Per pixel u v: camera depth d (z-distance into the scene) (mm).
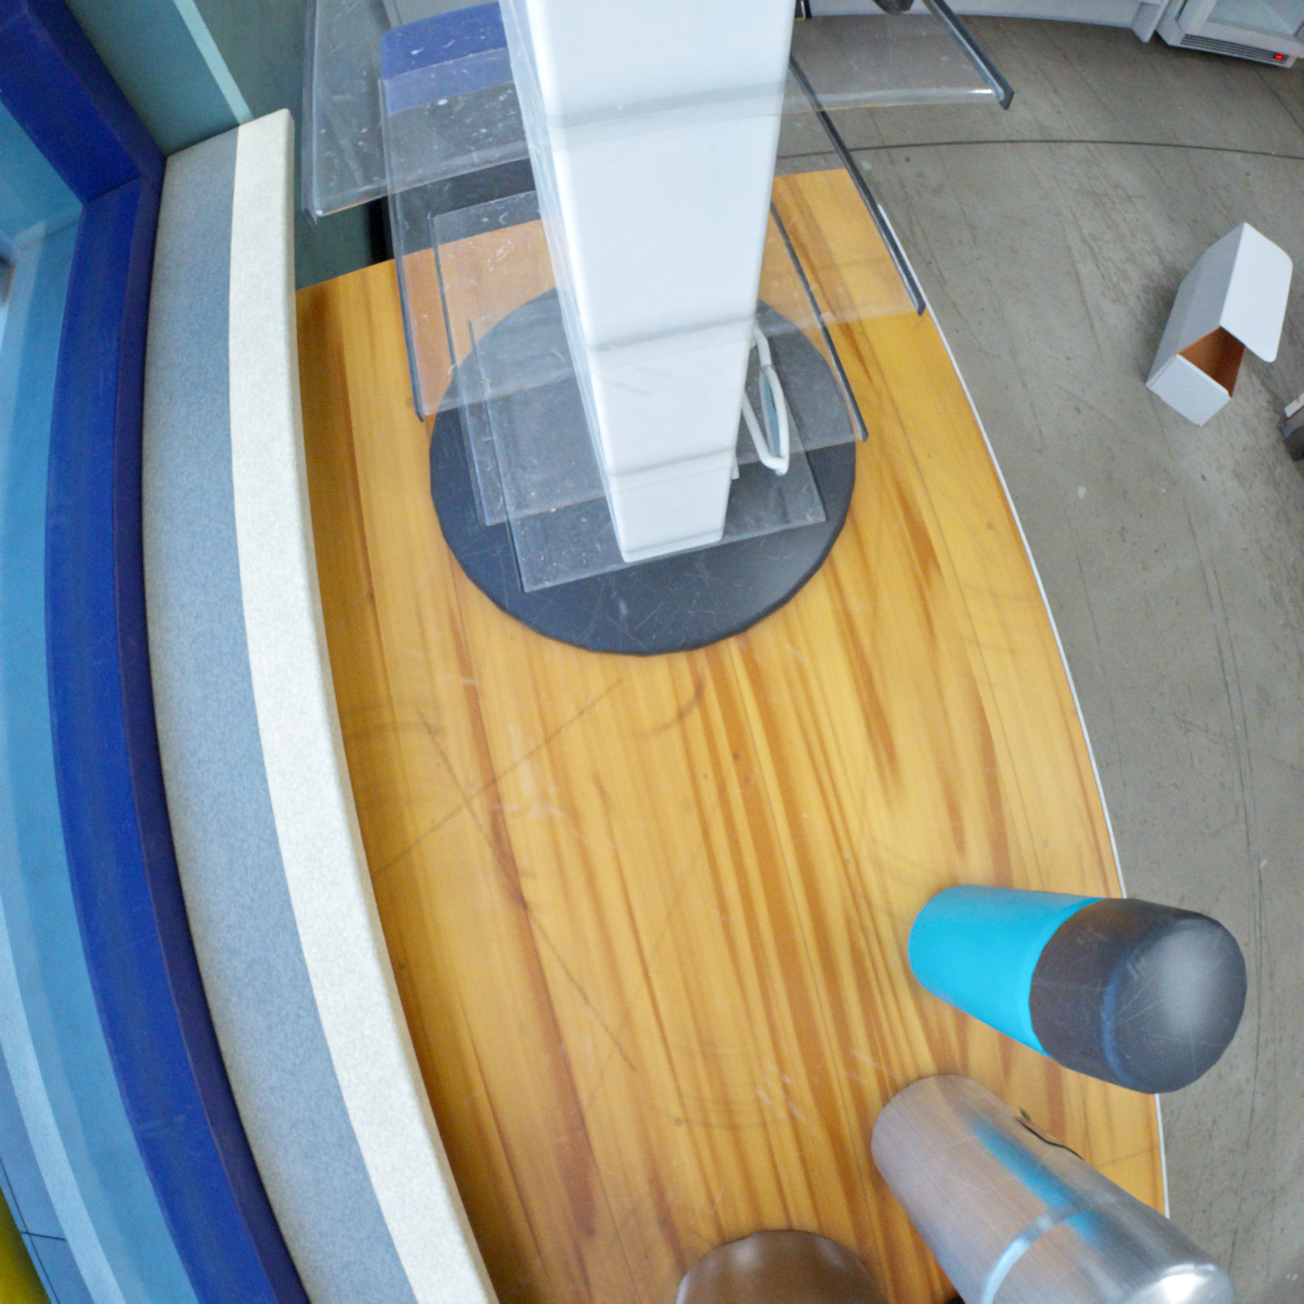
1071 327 1387
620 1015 451
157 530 454
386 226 896
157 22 404
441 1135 436
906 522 509
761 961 456
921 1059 440
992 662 489
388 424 531
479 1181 429
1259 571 1280
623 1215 423
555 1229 421
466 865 471
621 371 281
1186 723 1227
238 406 470
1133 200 1463
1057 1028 254
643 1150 433
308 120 168
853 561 504
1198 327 1187
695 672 492
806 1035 446
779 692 488
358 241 877
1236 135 1532
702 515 432
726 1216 422
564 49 145
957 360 1371
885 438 521
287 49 642
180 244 504
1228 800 1196
